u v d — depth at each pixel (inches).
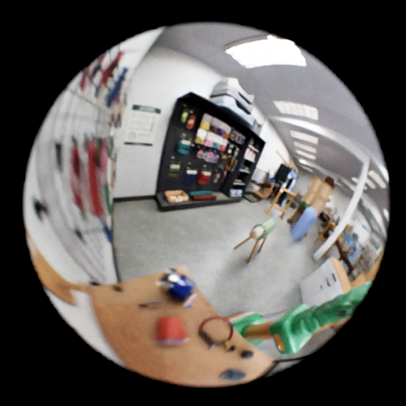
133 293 11.11
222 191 129.75
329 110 26.64
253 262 62.30
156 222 67.51
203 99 46.76
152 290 12.95
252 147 101.29
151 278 14.65
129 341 3.79
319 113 40.42
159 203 78.79
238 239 78.26
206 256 58.06
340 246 64.59
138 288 12.21
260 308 35.22
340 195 210.71
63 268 3.57
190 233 69.61
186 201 88.23
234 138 88.05
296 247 89.14
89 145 5.91
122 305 8.53
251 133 90.77
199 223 80.94
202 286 42.24
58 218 5.23
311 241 111.26
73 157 4.88
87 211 9.07
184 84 45.50
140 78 28.21
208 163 99.75
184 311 11.63
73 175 5.50
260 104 82.42
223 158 106.48
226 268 54.36
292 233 108.12
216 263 55.72
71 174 5.26
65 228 6.74
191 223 78.17
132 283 12.42
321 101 25.49
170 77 37.33
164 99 47.44
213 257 58.76
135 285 12.39
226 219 96.53
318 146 99.59
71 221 8.93
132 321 7.13
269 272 57.06
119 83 5.56
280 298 40.18
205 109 64.93
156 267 43.18
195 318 10.98
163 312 10.46
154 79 33.57
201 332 8.49
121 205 67.38
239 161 107.42
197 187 109.26
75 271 6.09
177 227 70.36
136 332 5.81
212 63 36.21
